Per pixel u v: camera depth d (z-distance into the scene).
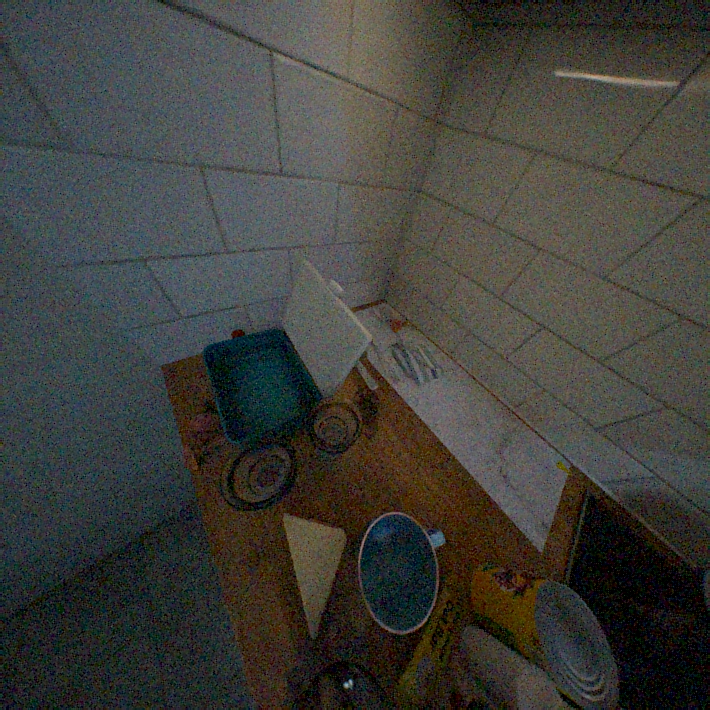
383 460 0.345
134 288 0.271
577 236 0.302
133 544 0.802
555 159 0.290
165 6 0.162
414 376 0.458
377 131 0.315
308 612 0.199
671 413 0.298
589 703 0.164
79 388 0.321
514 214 0.347
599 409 0.360
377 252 0.501
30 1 0.136
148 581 0.754
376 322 0.579
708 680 0.215
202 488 0.272
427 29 0.267
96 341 0.293
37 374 0.278
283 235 0.339
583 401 0.373
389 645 0.223
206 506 0.262
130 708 0.604
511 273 0.382
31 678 0.601
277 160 0.268
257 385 0.378
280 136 0.254
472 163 0.363
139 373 0.362
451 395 0.466
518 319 0.402
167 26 0.168
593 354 0.338
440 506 0.319
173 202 0.238
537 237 0.336
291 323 0.373
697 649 0.224
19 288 0.220
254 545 0.249
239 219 0.287
